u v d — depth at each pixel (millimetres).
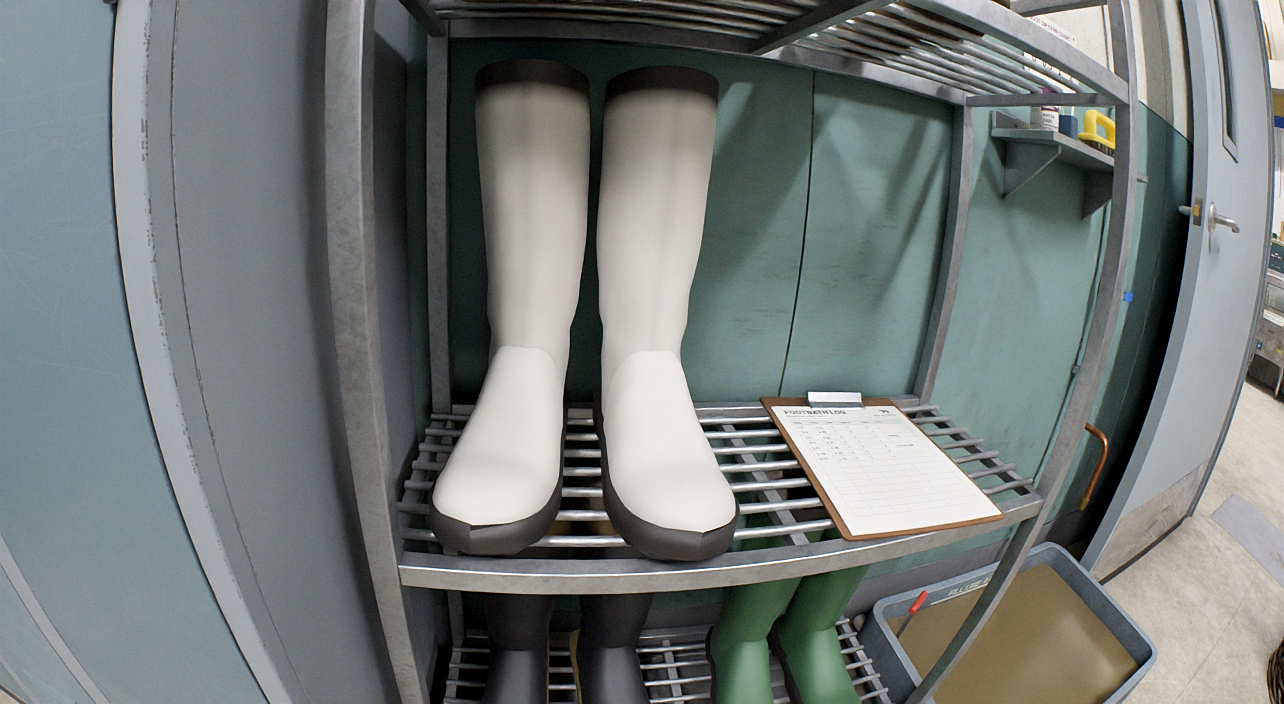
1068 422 350
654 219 457
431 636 762
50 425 207
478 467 406
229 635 244
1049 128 463
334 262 308
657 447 430
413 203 624
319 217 359
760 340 661
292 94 296
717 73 568
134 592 242
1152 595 476
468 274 647
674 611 804
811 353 665
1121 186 272
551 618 811
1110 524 572
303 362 338
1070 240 594
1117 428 708
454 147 604
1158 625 383
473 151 605
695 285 643
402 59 549
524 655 629
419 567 379
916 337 655
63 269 181
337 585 378
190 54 185
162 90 171
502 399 475
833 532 599
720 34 529
